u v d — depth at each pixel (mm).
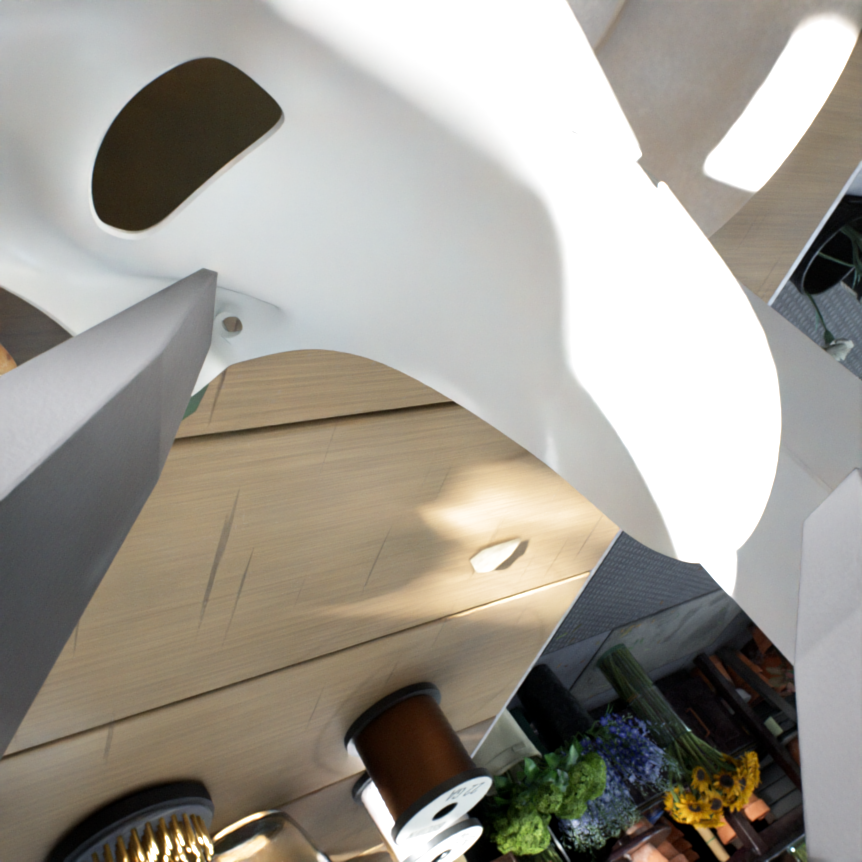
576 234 117
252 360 216
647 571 3248
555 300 136
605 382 141
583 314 132
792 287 2335
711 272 78
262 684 332
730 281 79
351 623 337
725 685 4443
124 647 270
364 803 465
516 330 150
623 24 197
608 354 134
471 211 134
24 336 179
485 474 313
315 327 176
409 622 363
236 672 316
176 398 85
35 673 76
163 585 259
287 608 304
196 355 88
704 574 3643
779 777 4593
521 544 368
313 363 228
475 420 286
